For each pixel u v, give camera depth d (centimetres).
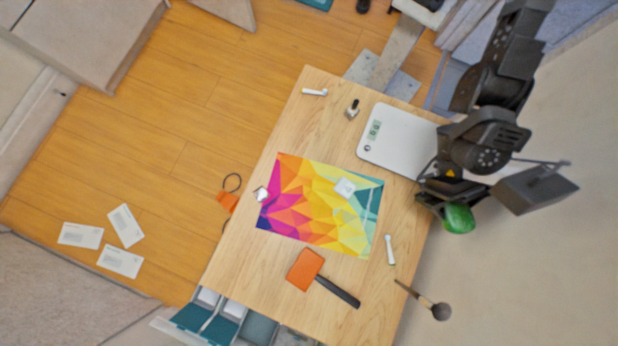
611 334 19.8
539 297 26.3
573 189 23.9
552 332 23.8
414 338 43.6
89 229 106.3
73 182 110.3
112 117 116.5
